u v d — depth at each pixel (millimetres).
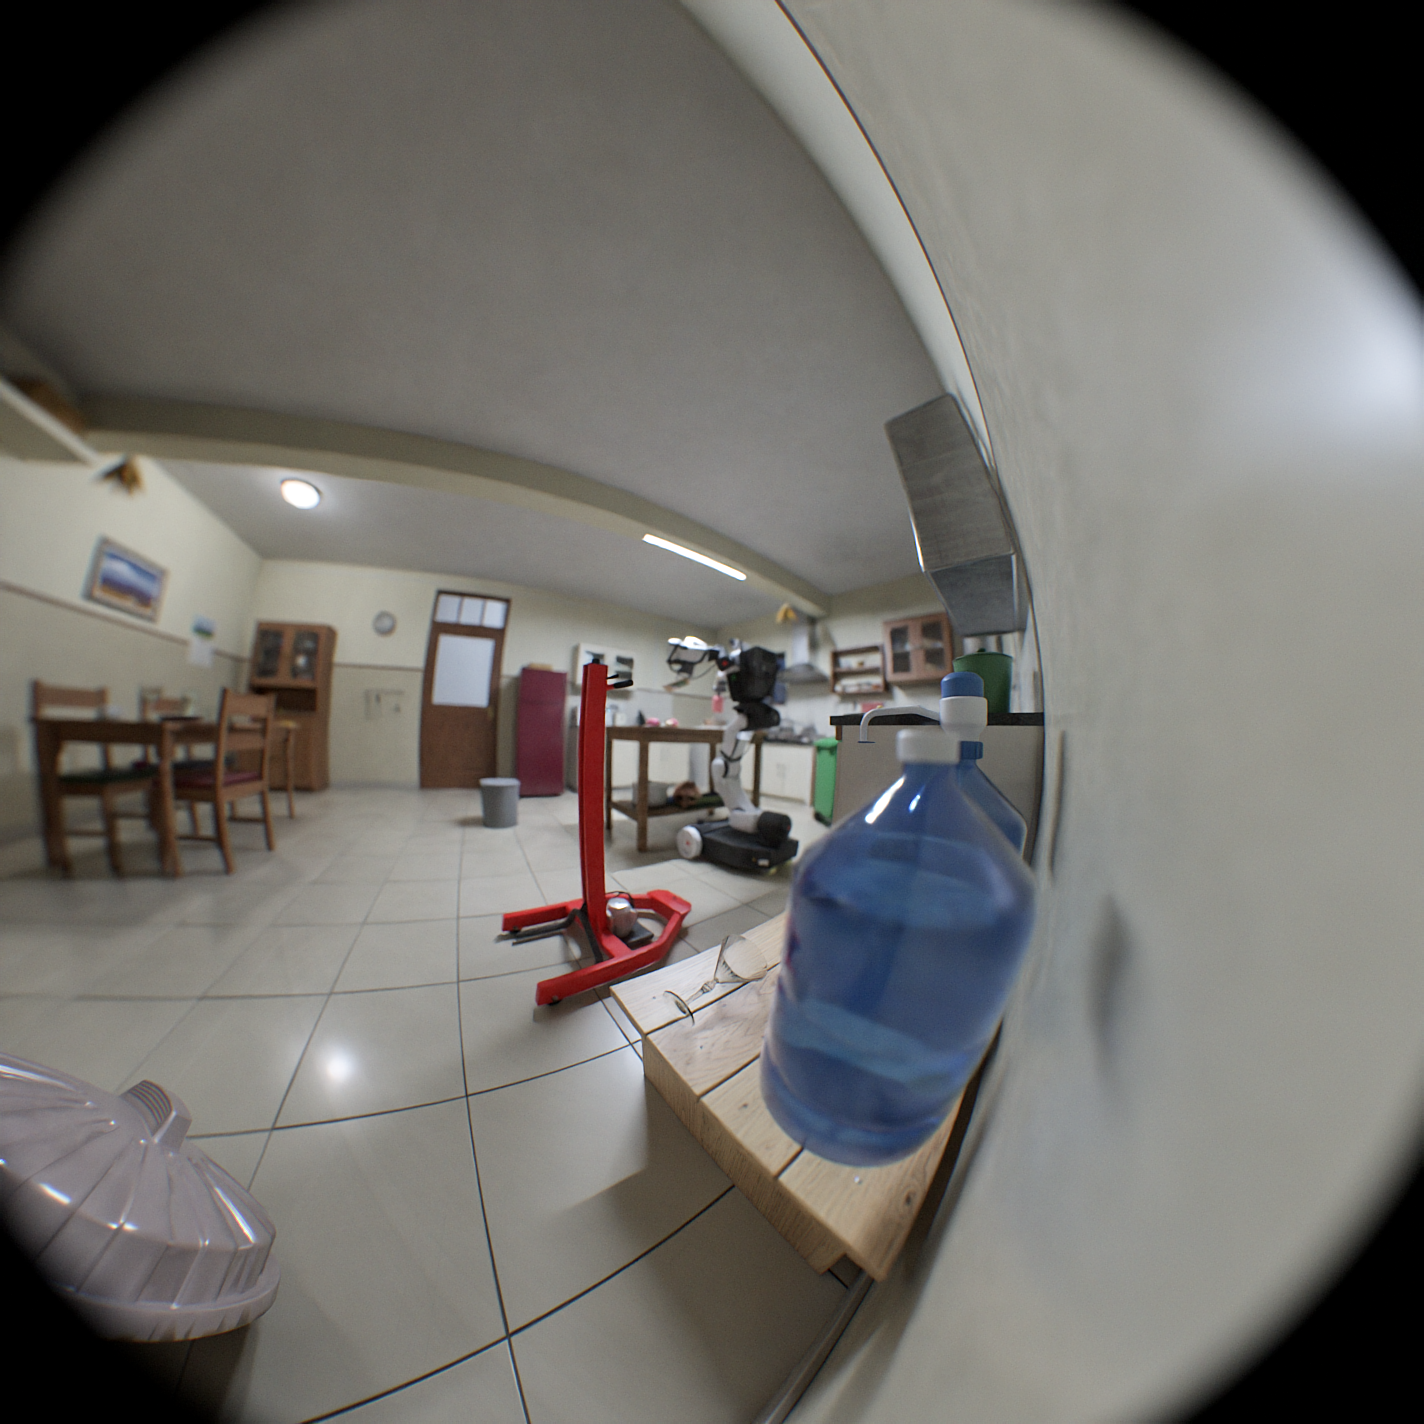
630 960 846
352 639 2494
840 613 3823
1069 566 184
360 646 2566
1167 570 51
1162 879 56
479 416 1193
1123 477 60
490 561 3030
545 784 3486
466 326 644
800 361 965
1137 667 91
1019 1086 111
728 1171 256
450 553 2697
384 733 2807
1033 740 478
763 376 1091
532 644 3943
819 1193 128
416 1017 477
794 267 513
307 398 601
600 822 998
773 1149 186
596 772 991
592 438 1558
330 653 2271
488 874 1421
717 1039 372
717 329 839
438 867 1362
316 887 808
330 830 1392
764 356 968
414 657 3007
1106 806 133
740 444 1632
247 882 611
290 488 1042
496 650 3651
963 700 441
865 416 1225
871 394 1065
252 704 797
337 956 543
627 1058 527
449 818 2232
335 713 2411
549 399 1194
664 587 4054
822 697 4060
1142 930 60
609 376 1099
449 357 766
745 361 1010
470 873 1386
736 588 4002
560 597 4138
